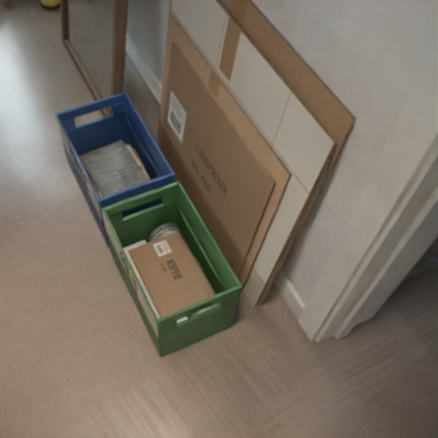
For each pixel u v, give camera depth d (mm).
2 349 1171
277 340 1185
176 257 1188
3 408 1104
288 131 872
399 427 1088
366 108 722
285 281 1191
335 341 1185
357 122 751
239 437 1076
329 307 1030
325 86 778
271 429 1085
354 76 720
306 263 1079
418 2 574
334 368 1152
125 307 1225
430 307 1229
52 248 1307
